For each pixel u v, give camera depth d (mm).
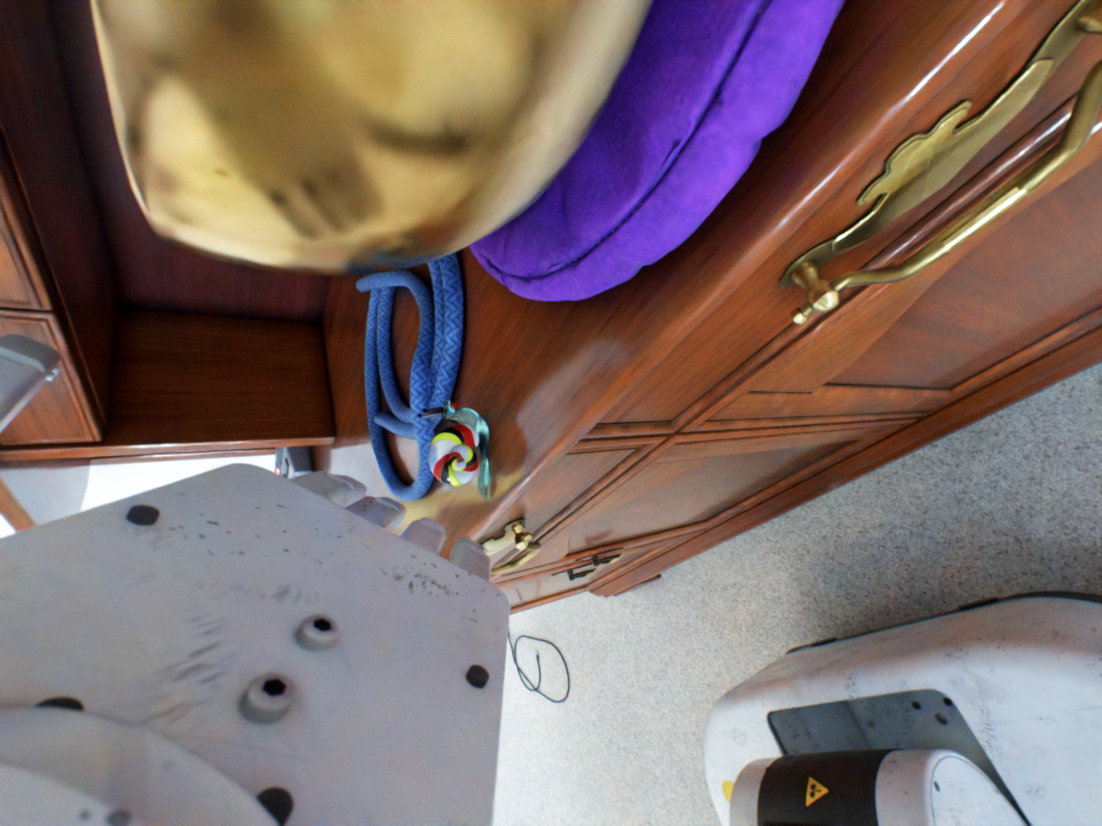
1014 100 147
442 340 297
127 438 506
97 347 468
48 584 62
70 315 386
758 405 333
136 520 80
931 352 389
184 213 93
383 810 58
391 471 403
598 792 1381
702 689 1073
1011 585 648
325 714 66
